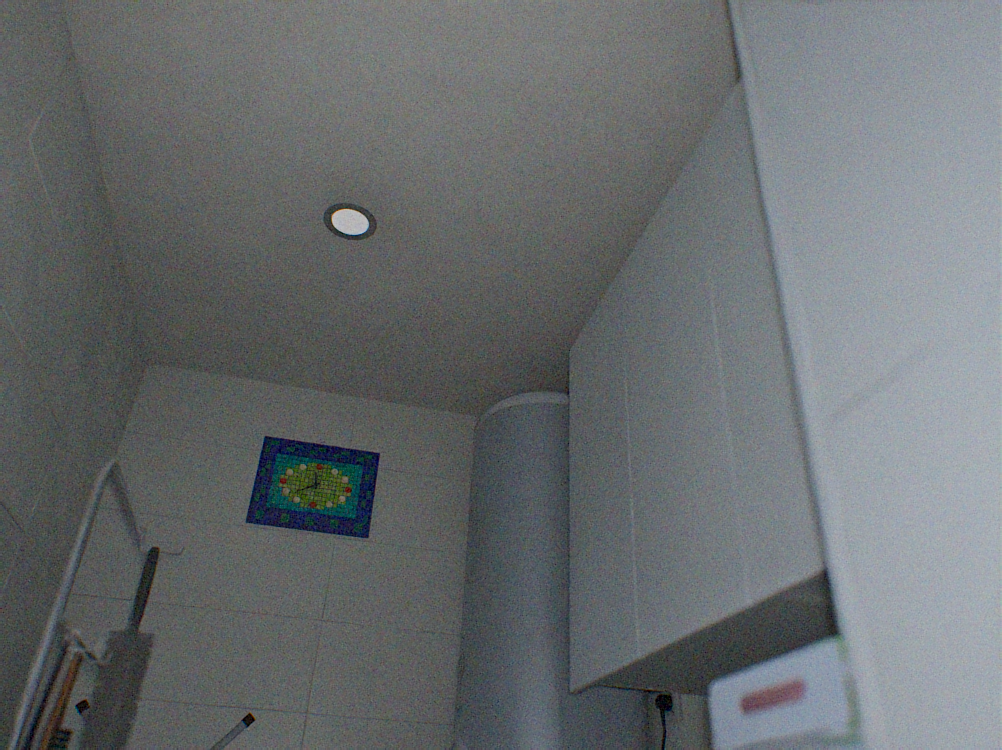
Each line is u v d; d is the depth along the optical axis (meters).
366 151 1.726
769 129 0.857
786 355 1.013
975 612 0.488
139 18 1.469
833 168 0.724
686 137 1.655
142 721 2.032
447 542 2.490
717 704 0.816
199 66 1.554
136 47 1.523
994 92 0.547
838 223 0.701
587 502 1.666
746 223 1.183
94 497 1.227
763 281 1.103
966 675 0.487
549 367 2.455
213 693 2.106
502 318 2.241
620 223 1.887
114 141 1.731
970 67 0.574
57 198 1.579
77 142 1.631
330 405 2.622
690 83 1.541
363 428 2.611
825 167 0.737
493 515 2.105
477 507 2.195
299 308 2.241
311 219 1.920
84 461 2.057
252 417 2.528
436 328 2.298
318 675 2.197
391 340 2.362
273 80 1.575
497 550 2.039
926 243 0.587
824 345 0.690
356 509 2.455
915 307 0.587
